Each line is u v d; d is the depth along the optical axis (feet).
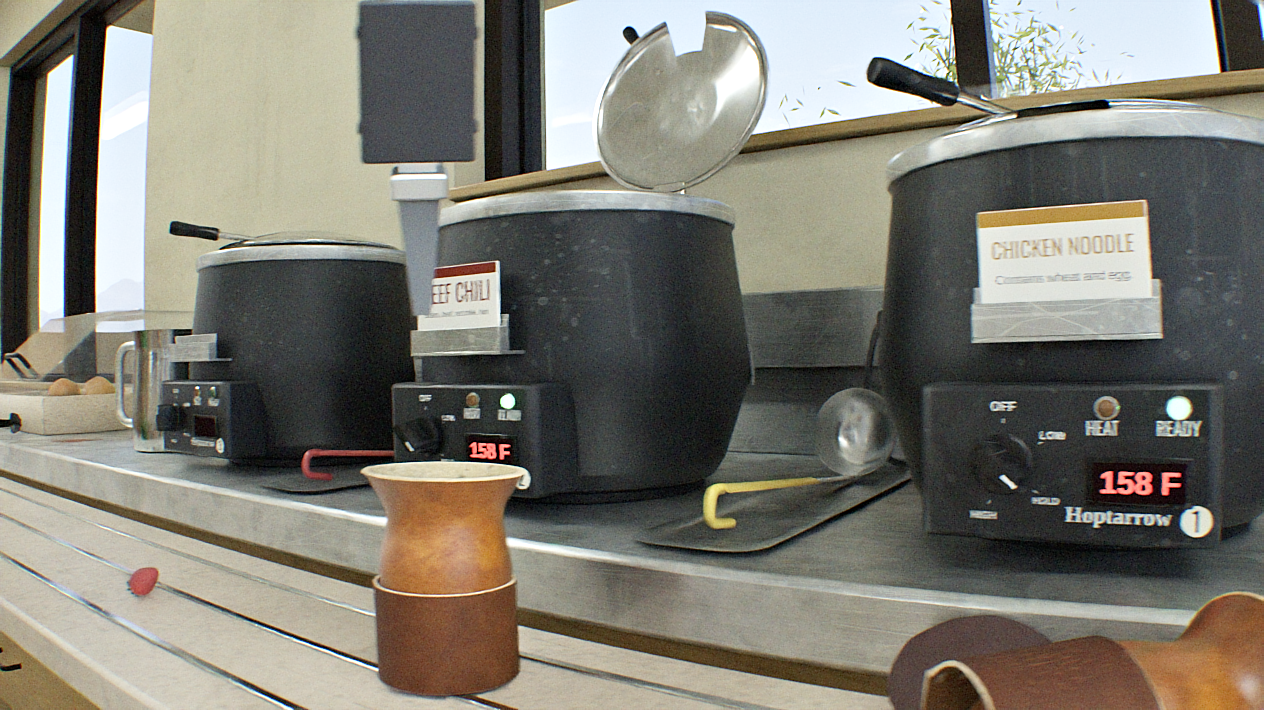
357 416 3.466
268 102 6.048
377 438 3.573
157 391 3.977
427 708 1.526
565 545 1.999
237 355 3.312
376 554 2.370
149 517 3.390
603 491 2.500
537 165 5.261
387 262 3.591
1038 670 0.869
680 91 3.537
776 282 3.743
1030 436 1.541
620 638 1.972
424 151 1.270
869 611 1.550
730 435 2.768
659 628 1.823
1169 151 1.510
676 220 2.511
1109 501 1.446
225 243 6.394
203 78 6.656
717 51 3.437
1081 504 1.484
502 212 2.461
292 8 5.890
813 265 3.641
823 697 1.529
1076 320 1.488
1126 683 0.829
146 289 7.246
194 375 3.463
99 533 3.013
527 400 2.267
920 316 1.854
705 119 3.427
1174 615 1.239
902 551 1.808
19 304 10.832
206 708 1.476
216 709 1.475
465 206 2.539
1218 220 1.485
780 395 3.587
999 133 1.672
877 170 3.464
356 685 1.631
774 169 3.737
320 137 5.653
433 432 2.441
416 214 1.319
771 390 3.611
